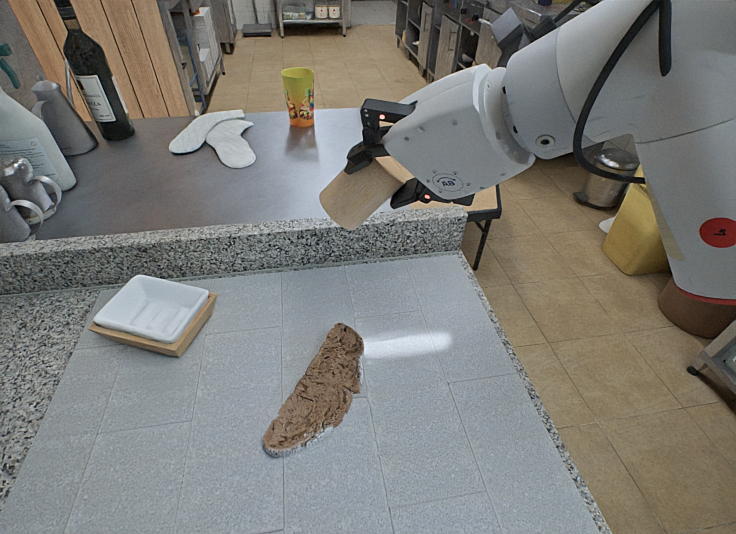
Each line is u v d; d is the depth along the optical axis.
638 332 1.623
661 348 1.565
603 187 2.192
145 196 0.774
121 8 1.677
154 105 1.958
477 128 0.287
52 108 0.837
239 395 0.461
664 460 1.247
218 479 0.394
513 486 0.393
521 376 0.488
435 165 0.339
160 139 0.961
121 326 0.471
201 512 0.372
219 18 4.245
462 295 0.585
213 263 0.596
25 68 0.900
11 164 0.644
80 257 0.550
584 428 1.320
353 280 0.605
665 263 1.843
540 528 0.366
